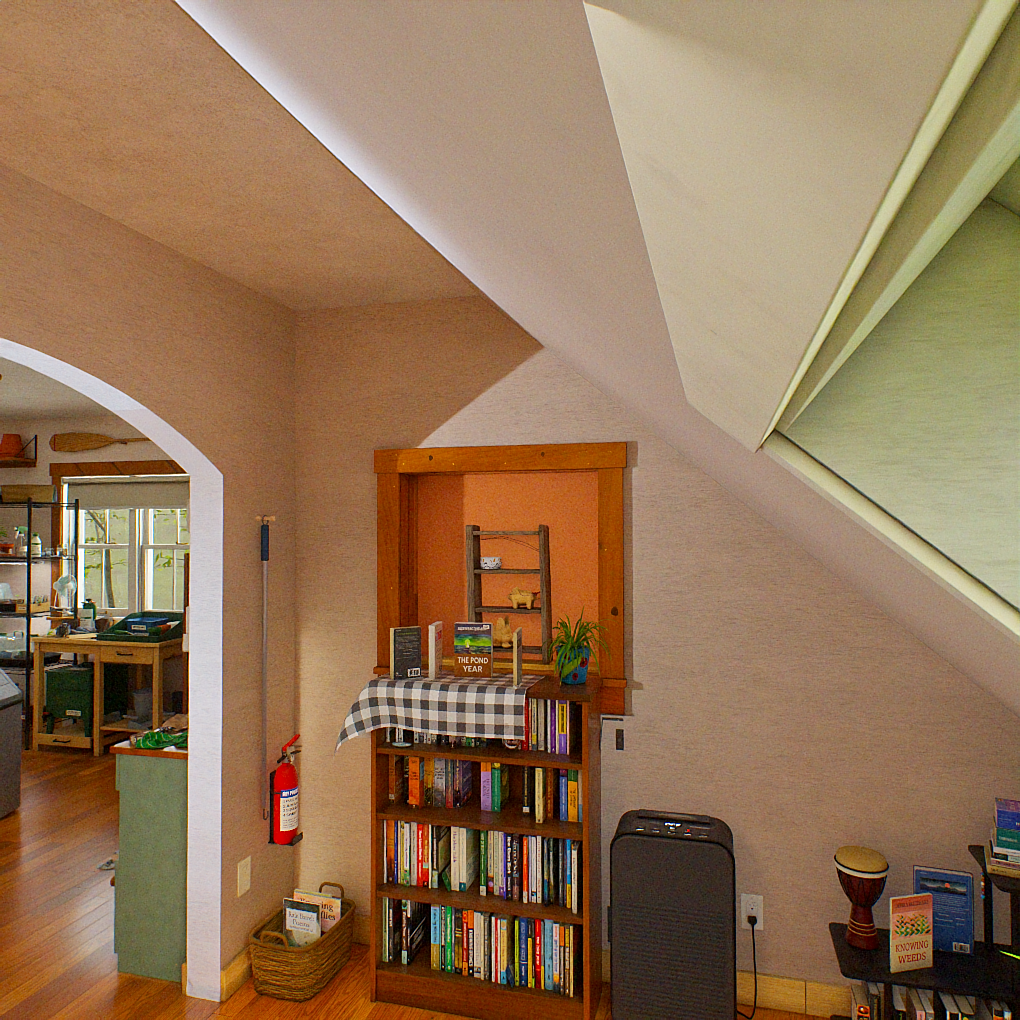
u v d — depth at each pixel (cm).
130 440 584.9
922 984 212.3
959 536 71.4
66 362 198.2
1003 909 236.5
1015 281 70.5
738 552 259.1
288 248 236.7
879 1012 220.1
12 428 621.1
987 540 70.7
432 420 289.4
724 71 18.3
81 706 534.4
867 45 14.0
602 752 270.1
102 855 370.8
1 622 620.5
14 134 167.8
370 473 295.8
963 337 71.6
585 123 36.5
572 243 65.5
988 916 230.0
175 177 188.4
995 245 71.0
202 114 159.6
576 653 245.4
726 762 258.9
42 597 565.9
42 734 539.7
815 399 74.9
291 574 301.3
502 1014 244.7
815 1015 248.4
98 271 208.7
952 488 71.6
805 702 252.6
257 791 278.2
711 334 45.5
